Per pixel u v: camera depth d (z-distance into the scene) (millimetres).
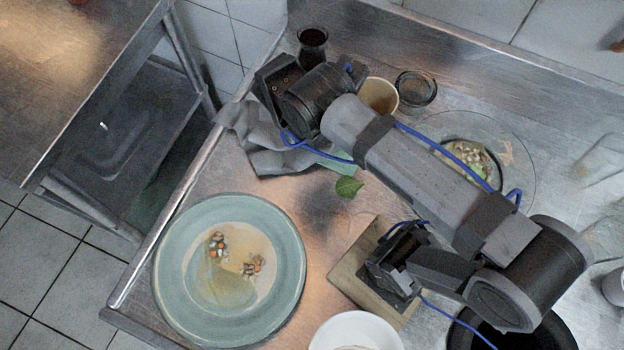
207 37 1238
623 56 727
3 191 1786
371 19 865
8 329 1597
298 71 558
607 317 776
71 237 1719
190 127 1669
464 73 883
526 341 1086
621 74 758
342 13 886
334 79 490
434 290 558
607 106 799
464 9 781
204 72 1433
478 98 930
